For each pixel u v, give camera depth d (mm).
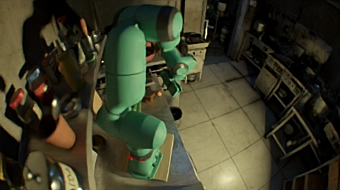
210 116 1771
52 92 318
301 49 1348
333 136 619
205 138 1540
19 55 202
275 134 1310
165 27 276
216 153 1395
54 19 434
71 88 366
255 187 1030
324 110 635
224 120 1722
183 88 2141
